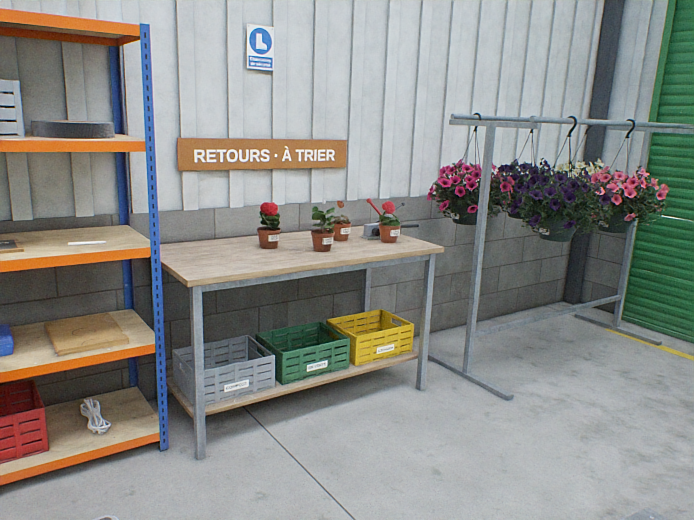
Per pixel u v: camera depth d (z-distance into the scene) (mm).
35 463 2297
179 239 2921
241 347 2977
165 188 2843
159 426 2549
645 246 4383
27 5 2350
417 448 2692
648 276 4381
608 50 4415
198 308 2364
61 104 2502
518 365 3653
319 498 2314
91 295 2738
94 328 2514
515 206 3192
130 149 2212
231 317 3194
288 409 2995
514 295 4608
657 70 4146
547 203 2996
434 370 3530
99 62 2548
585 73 4506
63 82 2487
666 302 4291
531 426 2928
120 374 2908
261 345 2863
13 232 2491
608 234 4692
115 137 2374
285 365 2803
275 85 3025
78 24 2018
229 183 3013
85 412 2634
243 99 2966
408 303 3952
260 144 3041
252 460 2546
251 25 2875
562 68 4336
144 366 2971
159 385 2504
